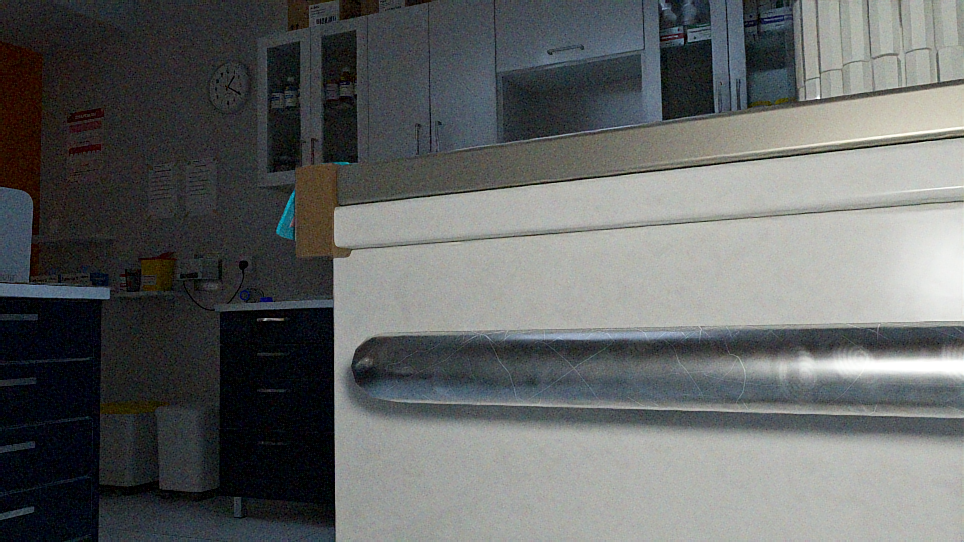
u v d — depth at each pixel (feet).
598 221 1.049
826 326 0.743
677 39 10.009
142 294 13.808
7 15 14.199
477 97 10.919
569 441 1.091
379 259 1.252
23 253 7.427
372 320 1.252
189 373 14.135
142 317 14.622
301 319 10.924
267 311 11.166
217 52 14.301
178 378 14.232
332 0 12.243
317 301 10.729
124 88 15.192
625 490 1.051
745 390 0.748
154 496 13.086
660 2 10.722
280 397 10.993
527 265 1.134
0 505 6.167
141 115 14.971
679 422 1.024
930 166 0.874
